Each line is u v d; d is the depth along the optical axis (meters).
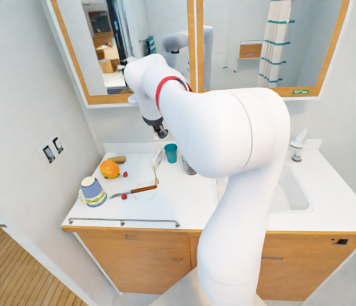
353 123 0.920
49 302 1.251
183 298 0.655
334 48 0.625
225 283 0.244
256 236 0.232
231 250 0.237
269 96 0.189
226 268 0.238
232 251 0.237
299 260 0.819
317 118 0.918
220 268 0.241
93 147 1.055
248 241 0.233
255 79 0.700
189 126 0.185
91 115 0.993
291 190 0.882
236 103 0.169
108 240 0.824
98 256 0.926
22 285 1.342
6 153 0.571
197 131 0.174
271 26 0.600
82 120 0.957
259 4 0.569
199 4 0.582
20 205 0.613
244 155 0.170
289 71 0.675
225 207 0.259
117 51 0.675
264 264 0.860
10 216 0.578
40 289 1.318
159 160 1.002
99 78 0.737
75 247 0.883
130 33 0.639
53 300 1.260
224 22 0.603
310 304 1.151
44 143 0.711
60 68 0.804
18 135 0.611
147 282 1.086
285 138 0.187
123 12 0.605
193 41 0.644
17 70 0.609
